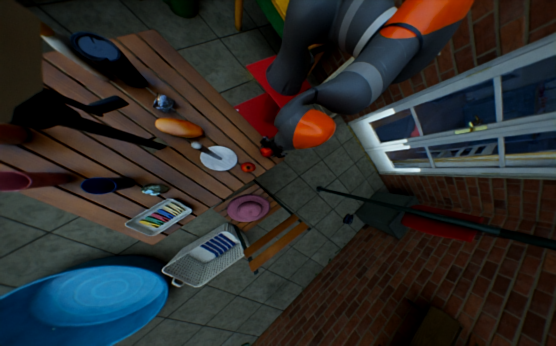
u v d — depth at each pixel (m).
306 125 0.291
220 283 1.340
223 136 0.565
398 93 1.130
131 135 0.358
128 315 1.050
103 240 0.959
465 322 0.993
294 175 1.535
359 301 1.408
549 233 1.143
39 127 0.200
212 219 1.237
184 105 0.500
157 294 1.126
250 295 1.494
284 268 1.639
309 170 1.614
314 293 1.702
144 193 0.484
